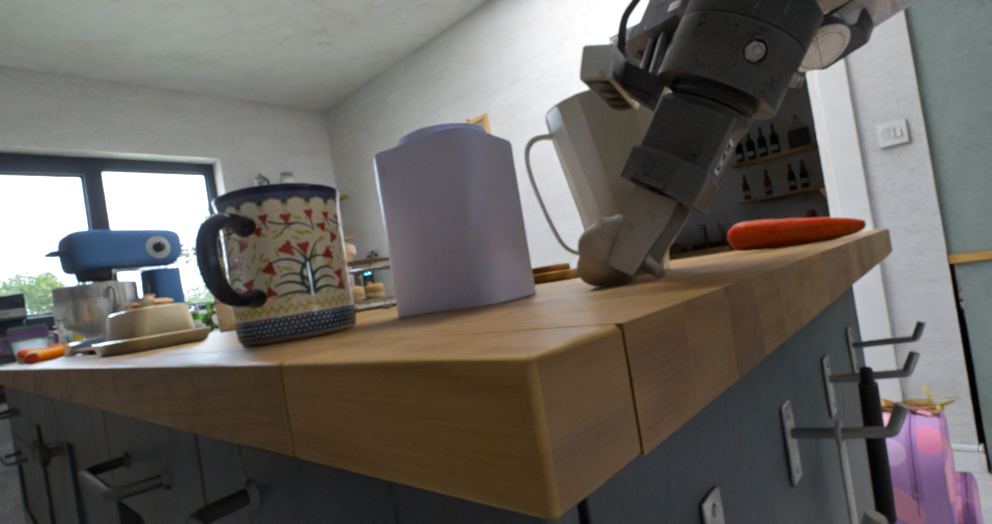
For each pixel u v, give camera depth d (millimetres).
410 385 149
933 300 1793
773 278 276
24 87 2902
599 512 164
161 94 3416
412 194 431
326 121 4294
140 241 1539
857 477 478
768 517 282
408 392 150
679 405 171
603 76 367
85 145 3077
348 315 381
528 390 119
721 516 229
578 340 135
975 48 1667
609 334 144
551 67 2762
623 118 512
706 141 337
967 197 1718
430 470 147
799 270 323
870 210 1879
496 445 128
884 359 1891
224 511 272
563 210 2803
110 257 1470
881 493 404
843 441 308
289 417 204
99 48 2842
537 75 2828
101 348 767
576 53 2652
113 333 776
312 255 360
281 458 260
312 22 2934
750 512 262
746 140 4982
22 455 1294
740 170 5046
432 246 425
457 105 3260
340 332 359
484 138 433
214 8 2655
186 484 374
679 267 561
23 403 1137
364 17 2970
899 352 1872
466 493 137
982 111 1672
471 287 410
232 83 3520
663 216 356
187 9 2626
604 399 138
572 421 126
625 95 406
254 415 227
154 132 3356
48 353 1247
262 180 3682
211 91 3588
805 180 4584
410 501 189
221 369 249
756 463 278
